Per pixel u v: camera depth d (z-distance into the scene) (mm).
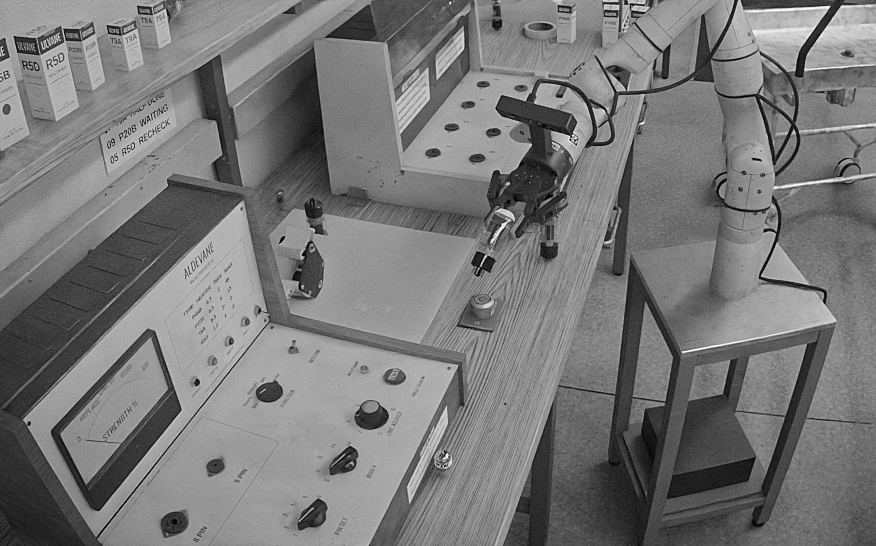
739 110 1429
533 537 1717
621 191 2643
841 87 2518
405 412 985
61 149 812
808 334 1461
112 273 901
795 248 2860
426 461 967
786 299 1537
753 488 1708
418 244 1484
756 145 1476
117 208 1203
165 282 904
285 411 985
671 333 1477
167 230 990
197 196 1069
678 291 1592
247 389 1021
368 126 1559
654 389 2255
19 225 1053
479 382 1146
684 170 3448
